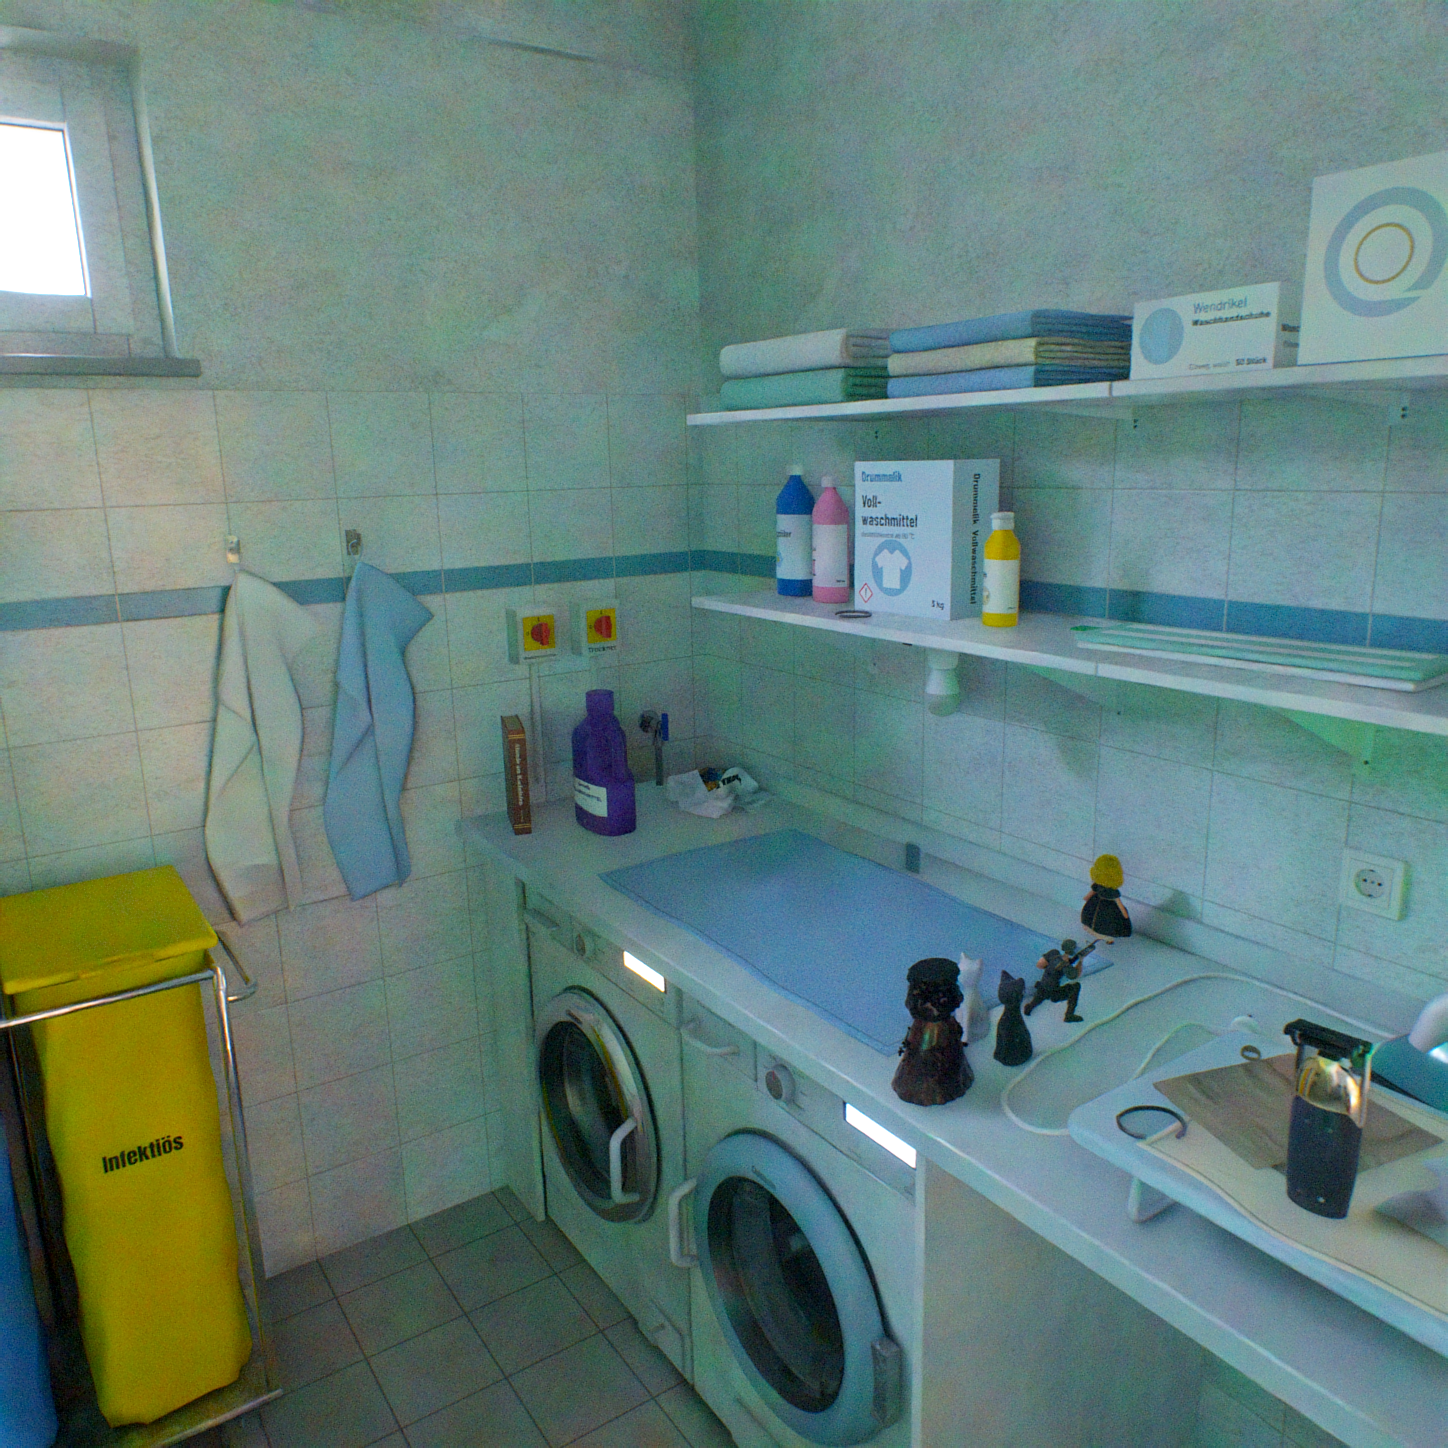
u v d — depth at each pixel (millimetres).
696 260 2564
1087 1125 1142
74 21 1857
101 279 2022
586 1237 2406
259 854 2223
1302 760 1557
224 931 2125
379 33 2115
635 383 2534
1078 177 1722
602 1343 2216
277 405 2123
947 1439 1493
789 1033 1522
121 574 2029
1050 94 1741
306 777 2274
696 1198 1860
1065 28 1703
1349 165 1403
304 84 2061
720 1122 1853
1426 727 1130
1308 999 1581
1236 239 1534
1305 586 1518
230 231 2036
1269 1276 1057
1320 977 1565
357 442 2215
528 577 2464
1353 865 1510
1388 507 1417
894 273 2068
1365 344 1169
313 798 2289
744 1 2302
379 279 2192
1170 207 1606
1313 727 1403
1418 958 1467
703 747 2801
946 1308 1442
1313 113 1429
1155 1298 1058
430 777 2420
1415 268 1122
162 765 2122
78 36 1865
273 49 2023
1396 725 1154
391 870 2378
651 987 1977
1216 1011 1553
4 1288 1753
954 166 1917
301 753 2212
